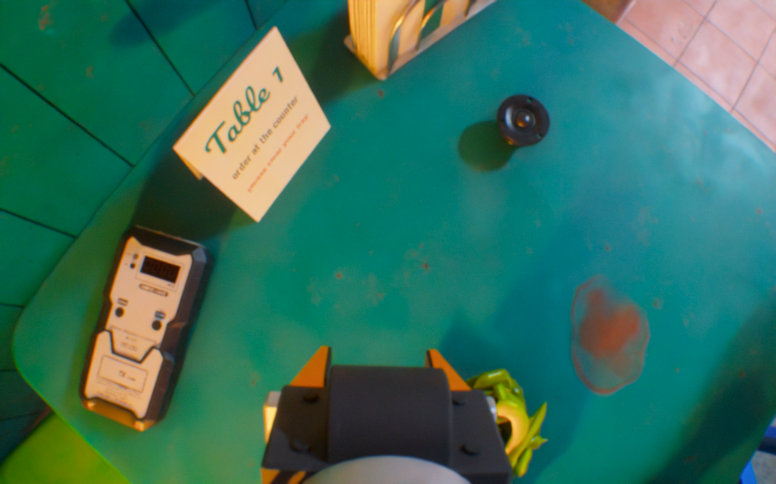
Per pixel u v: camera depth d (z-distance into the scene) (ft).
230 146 1.140
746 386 1.350
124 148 2.444
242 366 1.319
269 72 1.119
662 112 1.509
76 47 1.750
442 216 1.417
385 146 1.450
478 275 1.389
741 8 4.381
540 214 1.428
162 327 1.254
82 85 1.912
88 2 1.654
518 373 1.341
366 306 1.363
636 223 1.434
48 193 2.143
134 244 1.292
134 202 1.394
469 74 1.504
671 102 1.518
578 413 1.325
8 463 2.015
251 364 1.321
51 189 2.146
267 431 0.709
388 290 1.373
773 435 2.699
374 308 1.362
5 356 2.587
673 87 1.529
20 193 1.976
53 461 2.039
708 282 1.408
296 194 1.414
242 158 1.199
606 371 1.349
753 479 3.089
